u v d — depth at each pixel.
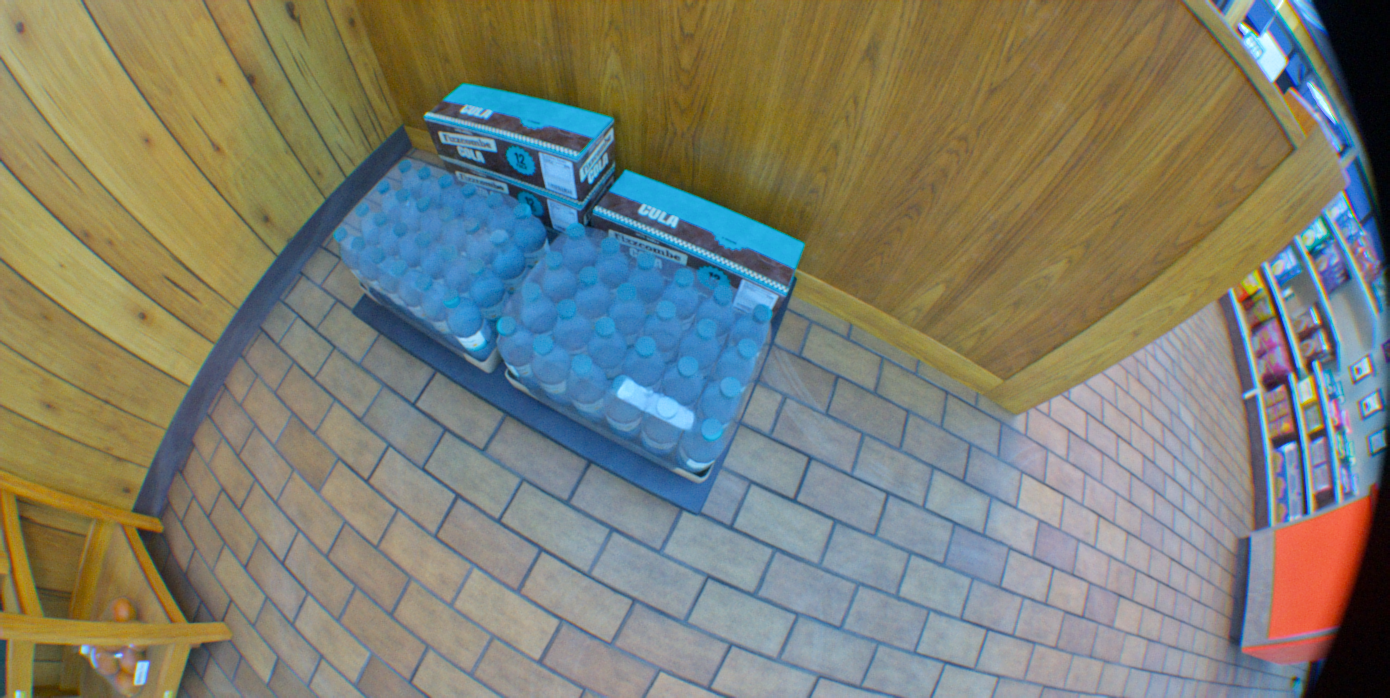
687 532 0.782
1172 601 0.572
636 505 0.802
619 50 0.667
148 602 0.455
